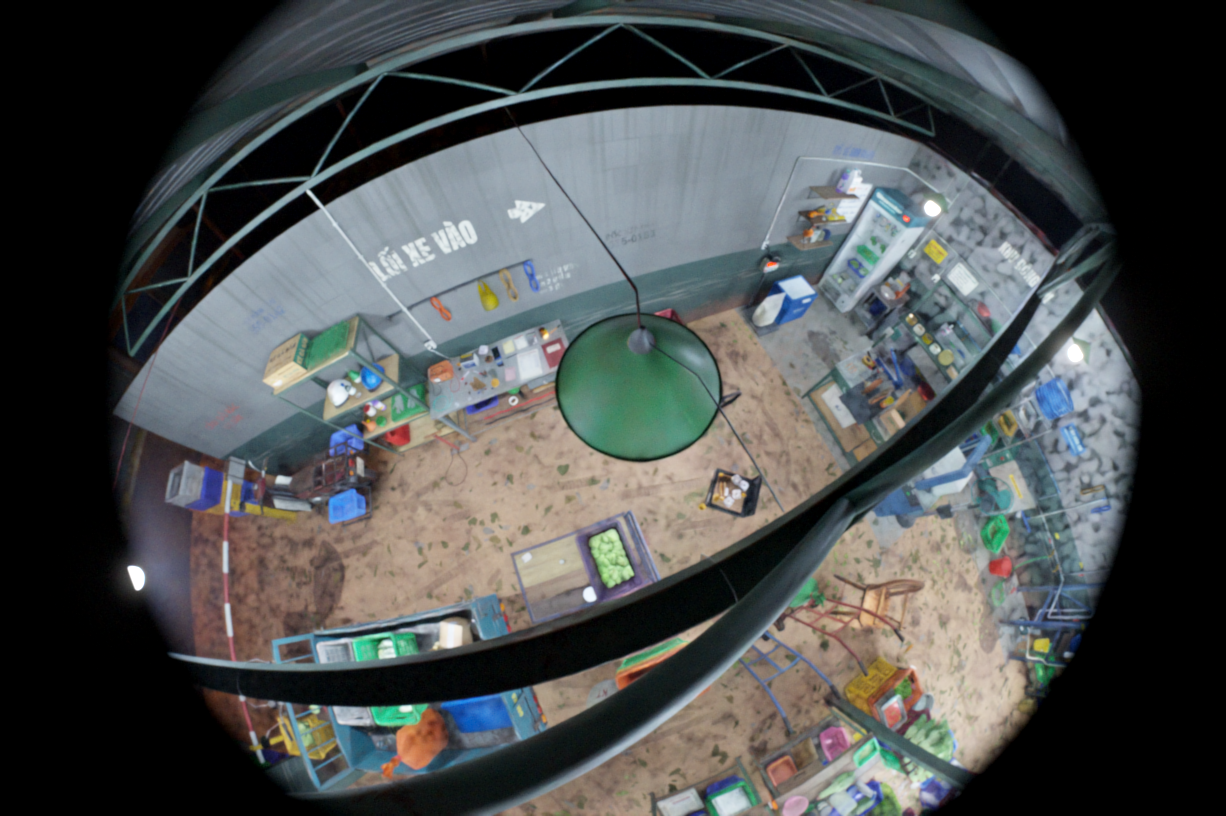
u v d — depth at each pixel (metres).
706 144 1.731
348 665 0.162
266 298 1.224
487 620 1.639
